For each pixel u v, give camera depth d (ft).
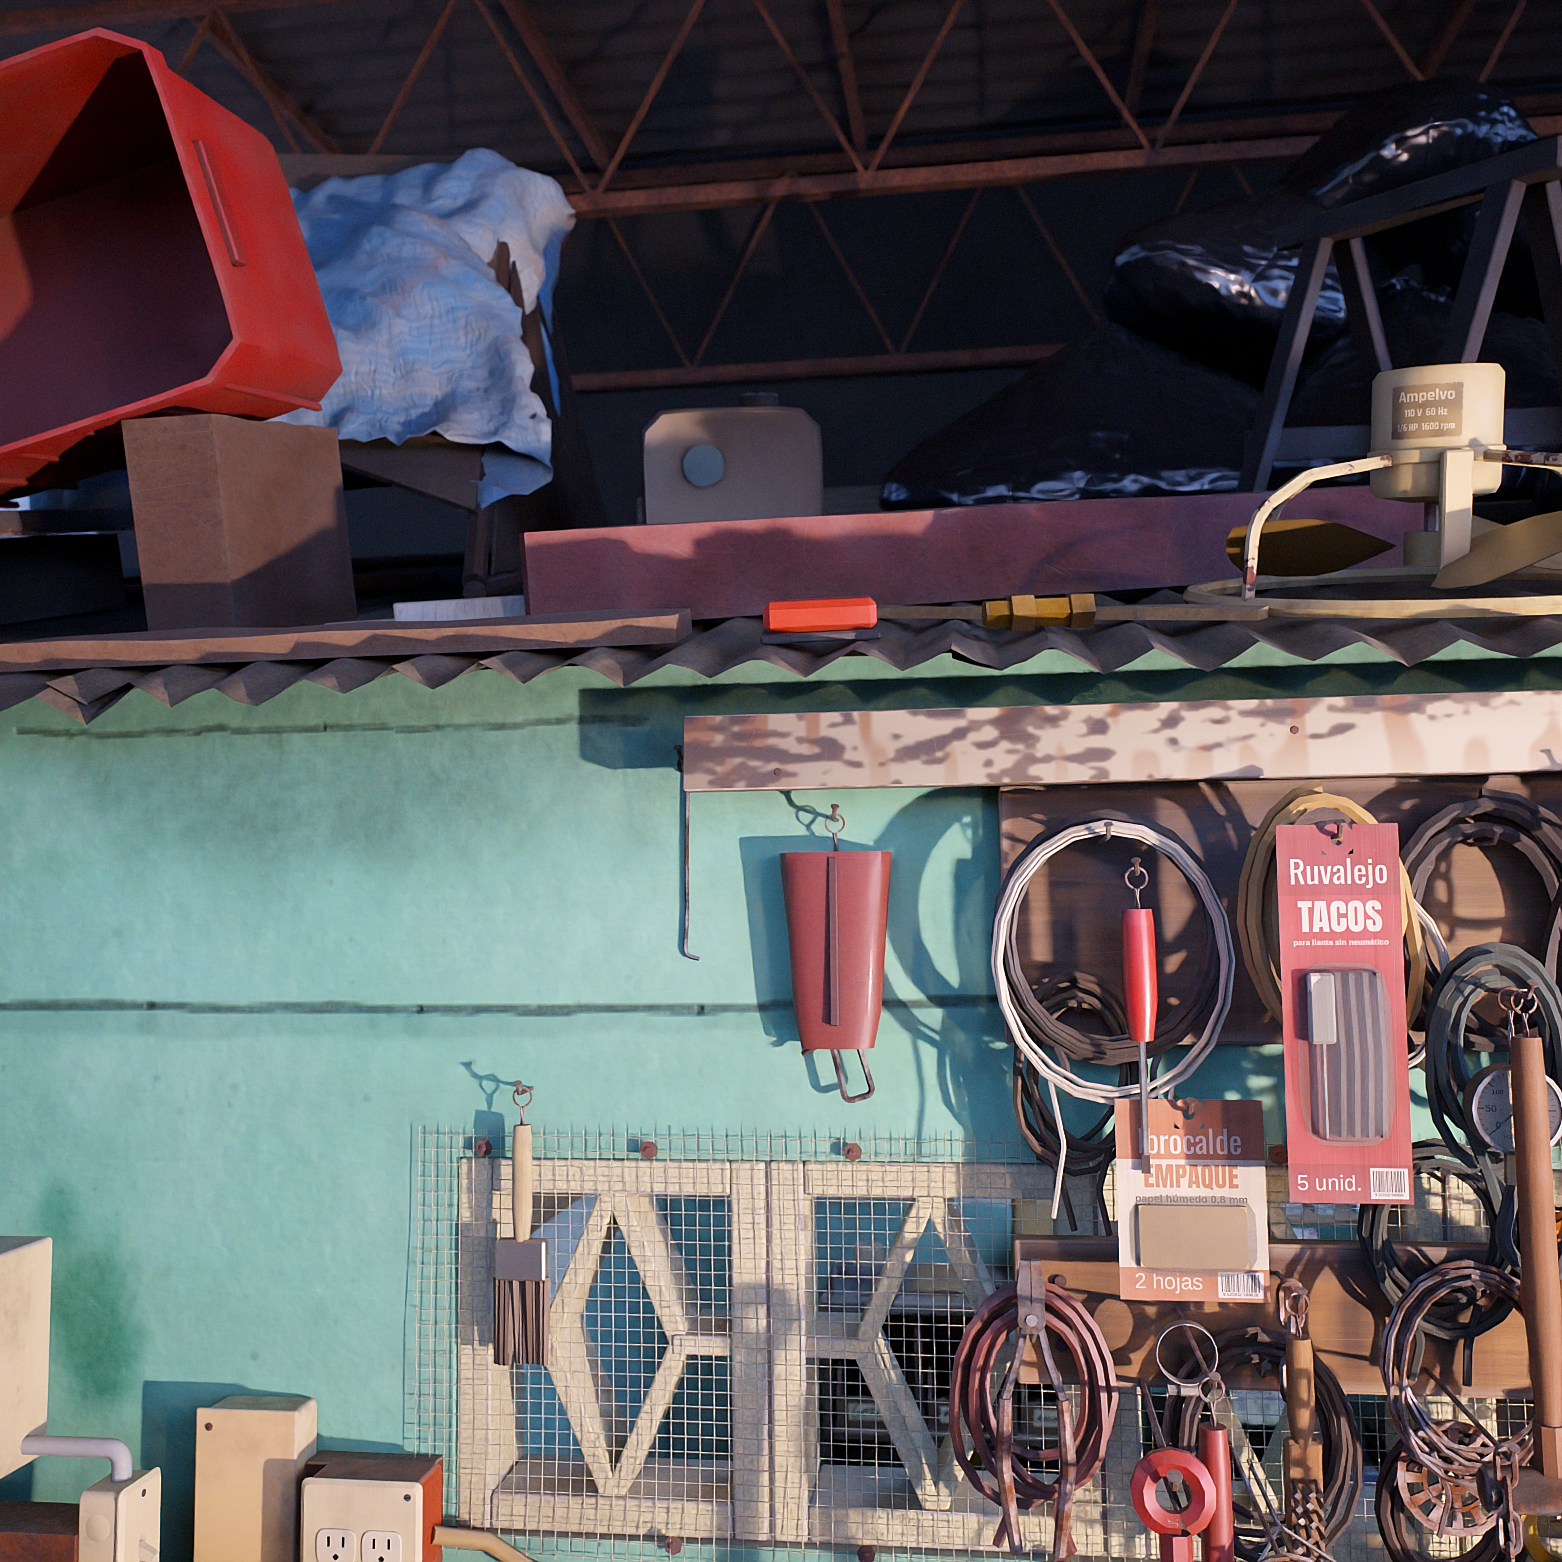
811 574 5.100
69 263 5.755
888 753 3.962
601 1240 4.209
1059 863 4.069
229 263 4.798
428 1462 4.135
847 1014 4.067
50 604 7.158
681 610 4.400
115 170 5.607
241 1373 4.344
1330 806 3.631
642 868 4.305
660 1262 4.300
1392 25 17.418
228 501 4.944
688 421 6.887
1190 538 5.439
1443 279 11.095
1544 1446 3.238
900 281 19.909
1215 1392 4.001
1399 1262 3.755
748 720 4.023
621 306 20.432
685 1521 4.146
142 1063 4.469
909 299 19.871
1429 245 11.028
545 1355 4.123
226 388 4.941
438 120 19.144
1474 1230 3.930
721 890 4.267
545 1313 4.135
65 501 8.948
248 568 5.065
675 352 20.267
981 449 10.170
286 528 5.357
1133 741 3.875
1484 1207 3.725
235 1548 4.133
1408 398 4.219
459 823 4.394
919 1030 4.155
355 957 4.404
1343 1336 3.819
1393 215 6.857
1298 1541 3.506
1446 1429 3.679
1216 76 18.403
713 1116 4.215
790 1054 4.200
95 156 5.446
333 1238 4.340
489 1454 4.243
